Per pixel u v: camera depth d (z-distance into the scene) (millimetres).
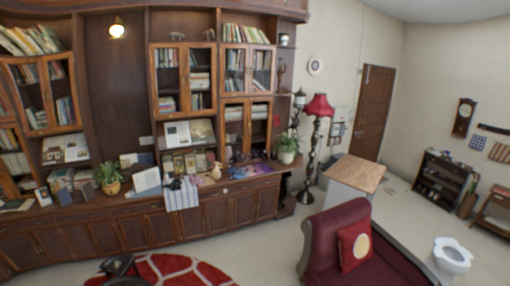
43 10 1113
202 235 2379
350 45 2949
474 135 2465
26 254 1525
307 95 2930
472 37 2301
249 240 2491
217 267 2103
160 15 1836
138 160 2135
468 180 2613
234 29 1997
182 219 2194
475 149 2466
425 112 3306
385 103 3767
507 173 2170
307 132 3171
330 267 1678
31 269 1585
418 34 3108
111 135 2032
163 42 1735
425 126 3342
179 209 2124
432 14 2357
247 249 2359
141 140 2176
